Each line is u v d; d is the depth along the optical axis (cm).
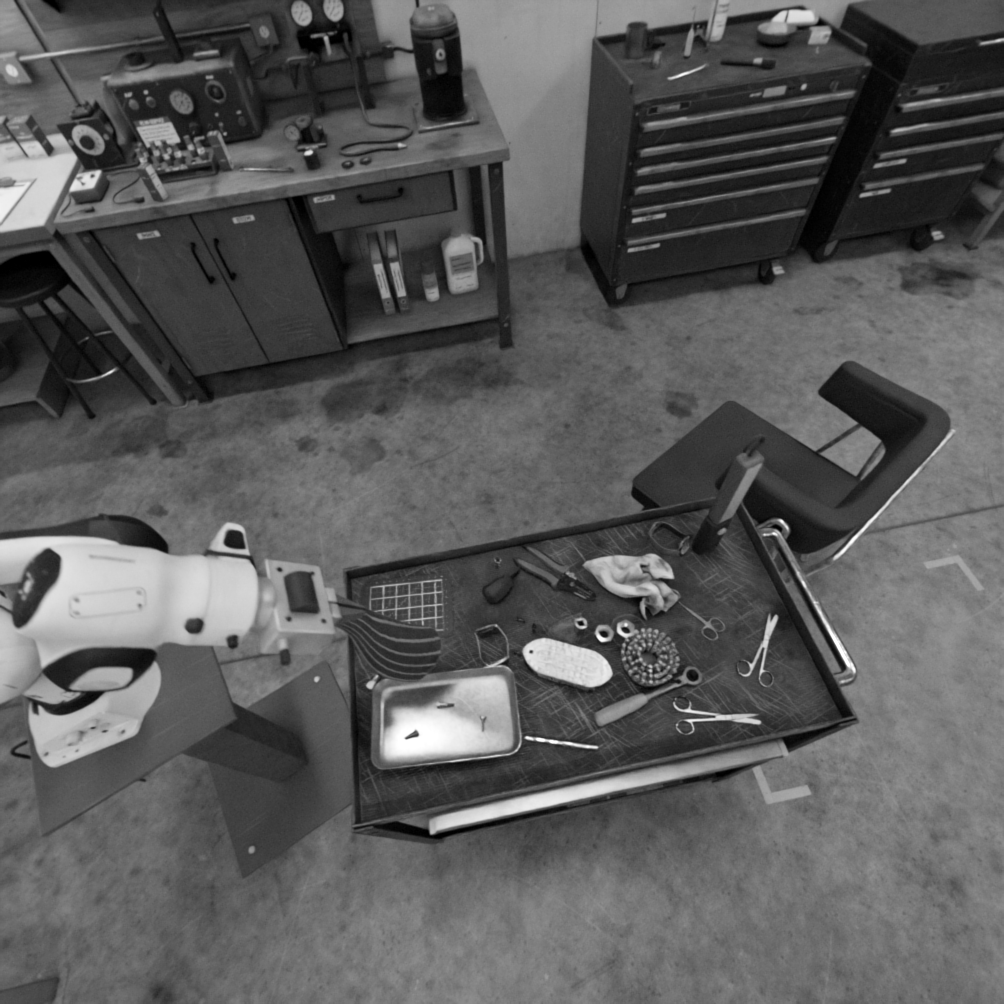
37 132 208.4
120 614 46.5
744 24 231.3
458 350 270.8
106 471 243.2
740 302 275.8
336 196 195.5
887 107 224.4
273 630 56.3
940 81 218.7
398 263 243.1
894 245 292.4
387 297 257.1
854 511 116.6
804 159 228.6
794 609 96.5
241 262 208.7
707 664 94.7
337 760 169.5
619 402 244.4
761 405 237.7
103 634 46.7
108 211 185.5
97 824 165.5
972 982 132.9
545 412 244.2
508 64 234.1
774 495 121.6
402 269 254.8
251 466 238.9
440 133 200.2
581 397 247.7
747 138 215.5
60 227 185.4
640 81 207.5
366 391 259.5
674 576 104.1
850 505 117.6
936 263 281.8
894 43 216.3
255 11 204.5
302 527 219.5
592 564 105.6
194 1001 141.2
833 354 251.4
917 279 276.0
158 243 197.5
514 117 251.2
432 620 102.3
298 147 198.9
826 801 155.6
